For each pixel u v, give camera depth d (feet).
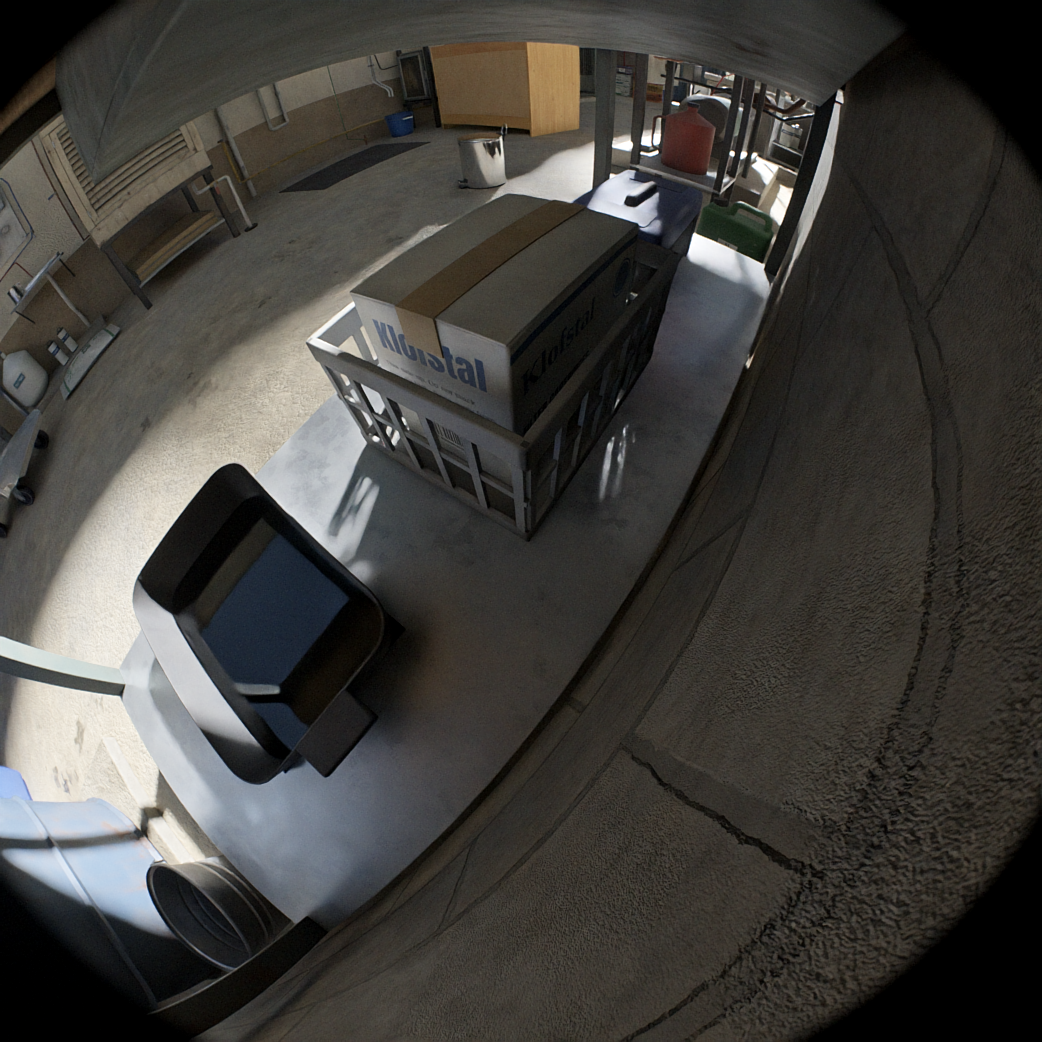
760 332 2.957
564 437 1.252
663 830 0.313
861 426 0.424
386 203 4.732
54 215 2.380
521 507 1.352
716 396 1.918
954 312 0.194
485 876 0.638
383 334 1.263
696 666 0.614
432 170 5.385
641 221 1.789
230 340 3.497
